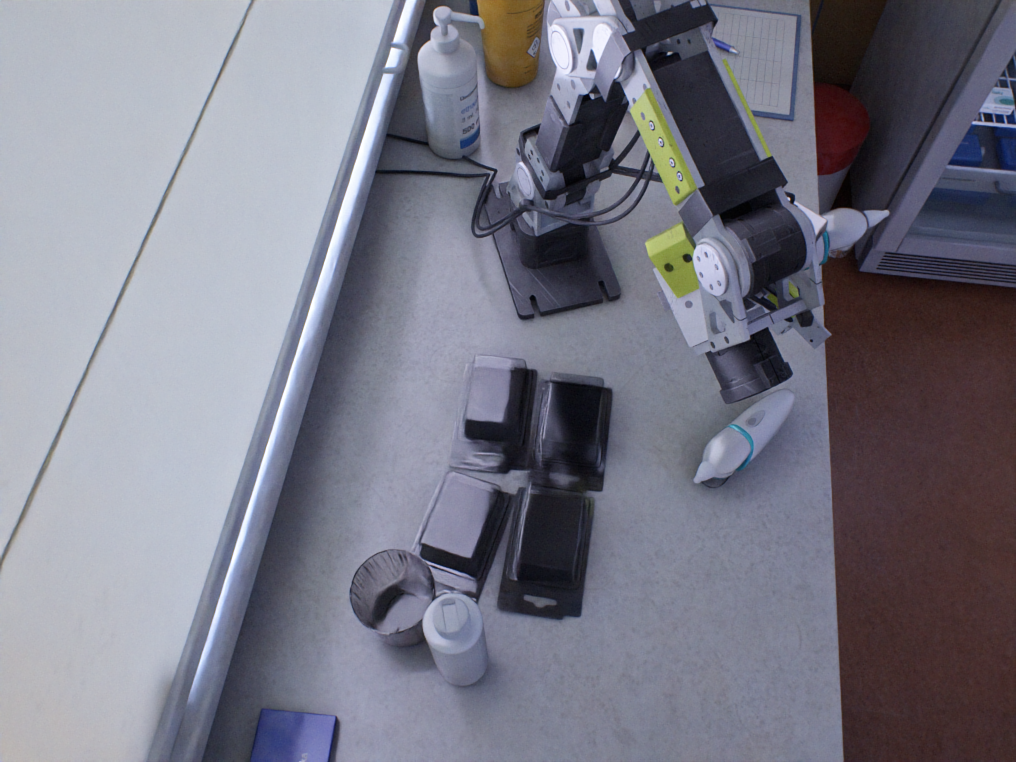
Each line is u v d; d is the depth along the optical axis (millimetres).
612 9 642
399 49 1141
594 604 862
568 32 708
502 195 1119
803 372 991
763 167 646
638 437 953
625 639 844
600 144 870
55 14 466
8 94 438
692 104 645
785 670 827
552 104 806
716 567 878
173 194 615
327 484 932
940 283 2101
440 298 1051
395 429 963
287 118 815
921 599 1719
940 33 1720
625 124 1192
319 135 911
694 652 837
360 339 1024
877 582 1738
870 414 1927
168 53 588
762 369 705
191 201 644
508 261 1064
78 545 547
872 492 1834
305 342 914
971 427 1906
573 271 1054
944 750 1581
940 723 1604
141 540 629
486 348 1014
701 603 860
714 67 652
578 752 794
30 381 482
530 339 1020
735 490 920
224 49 671
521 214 1016
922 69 1797
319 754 783
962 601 1716
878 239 1956
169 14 584
